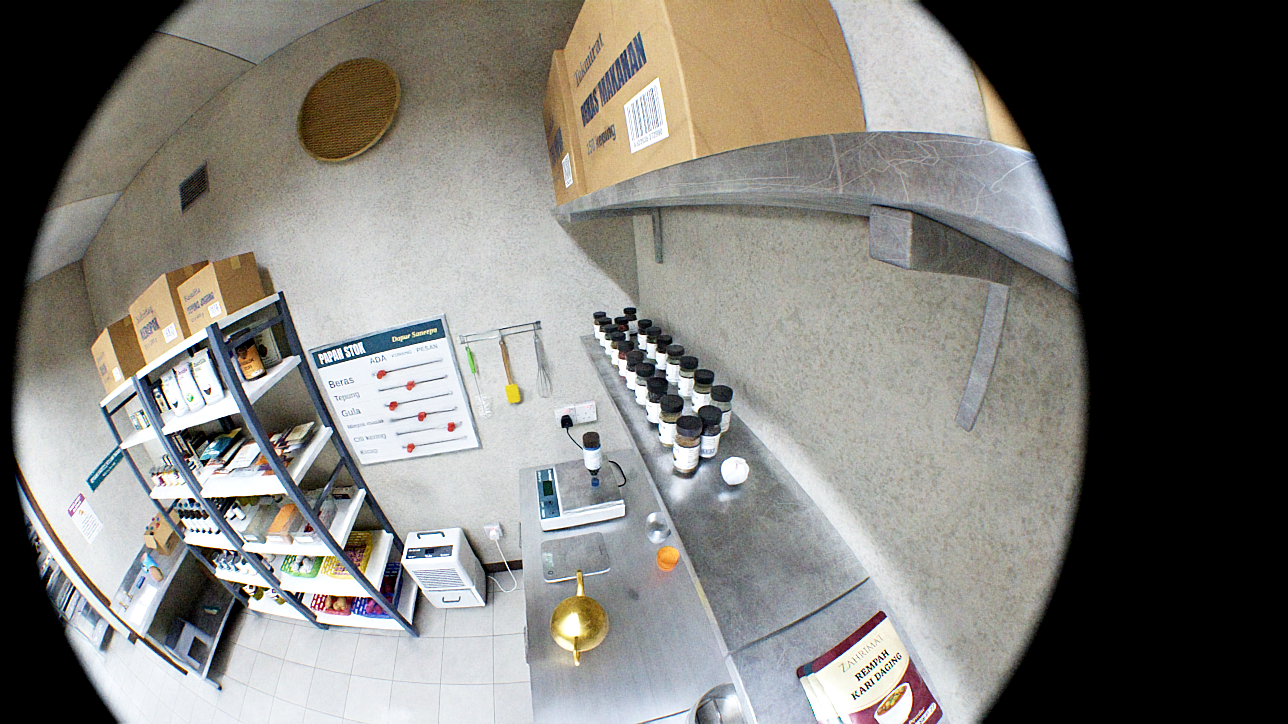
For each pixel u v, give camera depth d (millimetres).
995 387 121
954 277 154
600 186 460
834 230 317
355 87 748
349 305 1157
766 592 348
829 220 319
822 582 327
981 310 127
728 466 525
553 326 1292
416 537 1644
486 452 1540
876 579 288
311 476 1527
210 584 1559
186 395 849
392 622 1564
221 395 900
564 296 1240
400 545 1761
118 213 572
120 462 1017
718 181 158
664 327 1073
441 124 889
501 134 934
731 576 387
